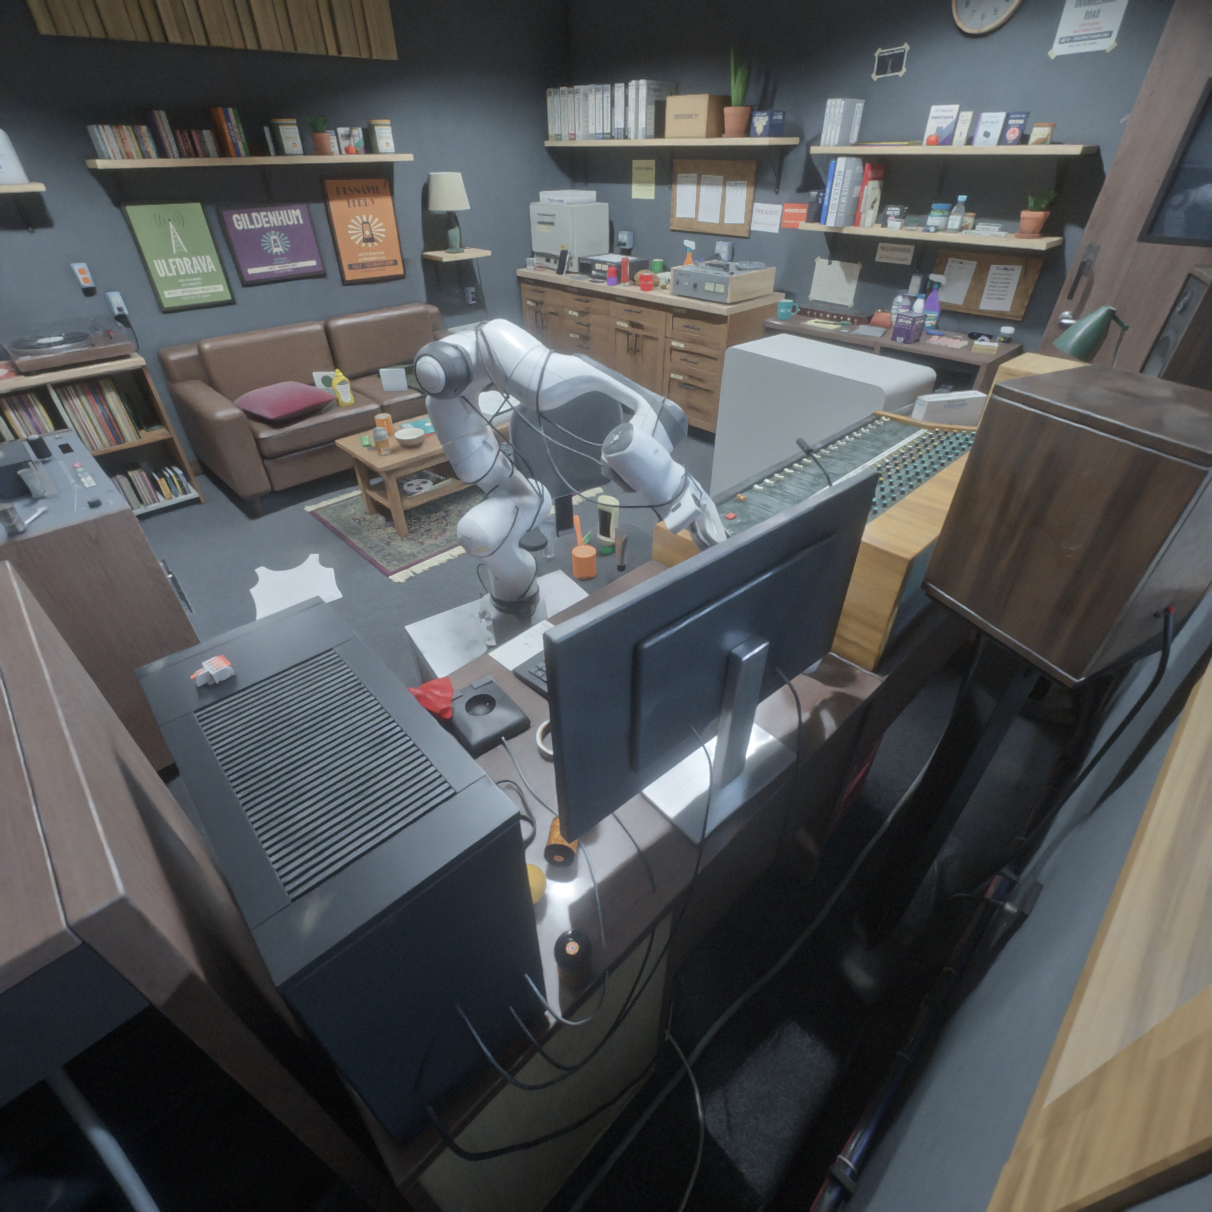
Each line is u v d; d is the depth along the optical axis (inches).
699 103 138.00
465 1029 24.59
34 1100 28.08
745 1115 50.59
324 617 28.56
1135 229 100.10
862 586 46.44
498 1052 27.89
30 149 109.54
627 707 30.46
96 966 15.32
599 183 179.26
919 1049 44.95
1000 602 34.62
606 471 44.50
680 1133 49.70
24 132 108.24
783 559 33.96
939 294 129.05
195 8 114.78
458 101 154.56
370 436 125.49
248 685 24.99
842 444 76.28
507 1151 28.81
